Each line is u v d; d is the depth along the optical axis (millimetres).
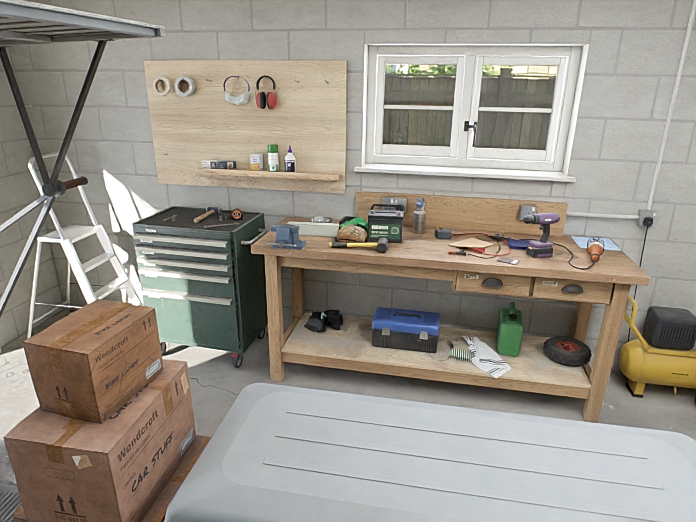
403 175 2972
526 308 3103
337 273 3287
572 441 1399
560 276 2363
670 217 2745
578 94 2676
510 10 2558
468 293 3147
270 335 2887
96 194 3459
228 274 2871
